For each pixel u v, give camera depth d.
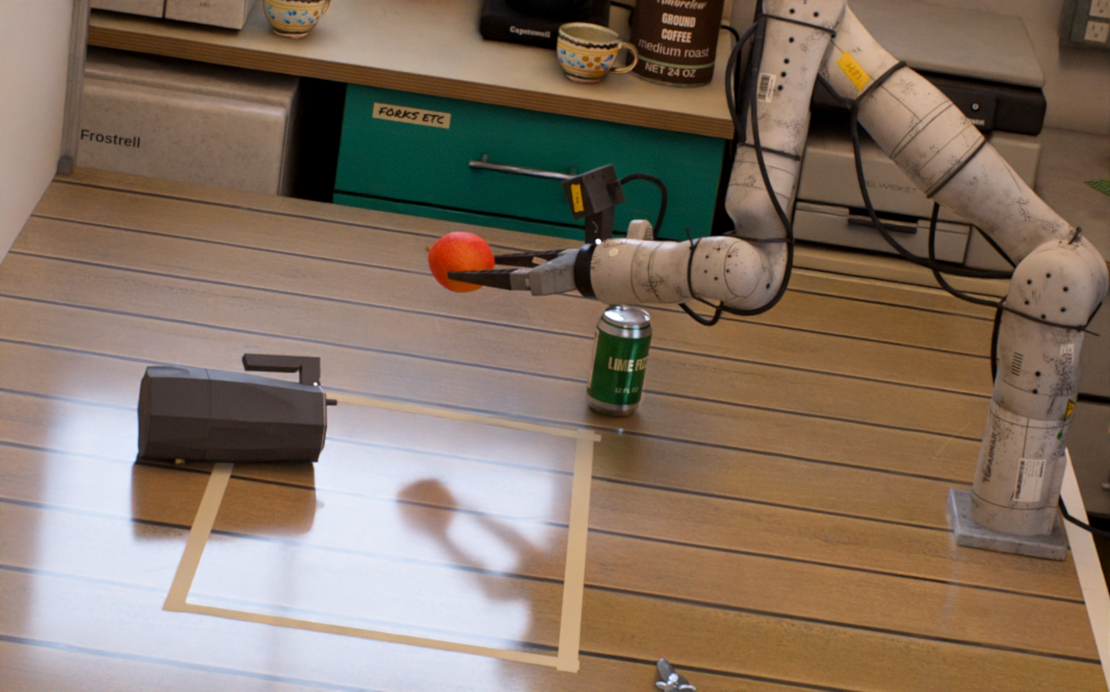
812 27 3.389
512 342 3.830
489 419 3.596
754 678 3.086
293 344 3.724
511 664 3.040
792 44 3.390
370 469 3.420
